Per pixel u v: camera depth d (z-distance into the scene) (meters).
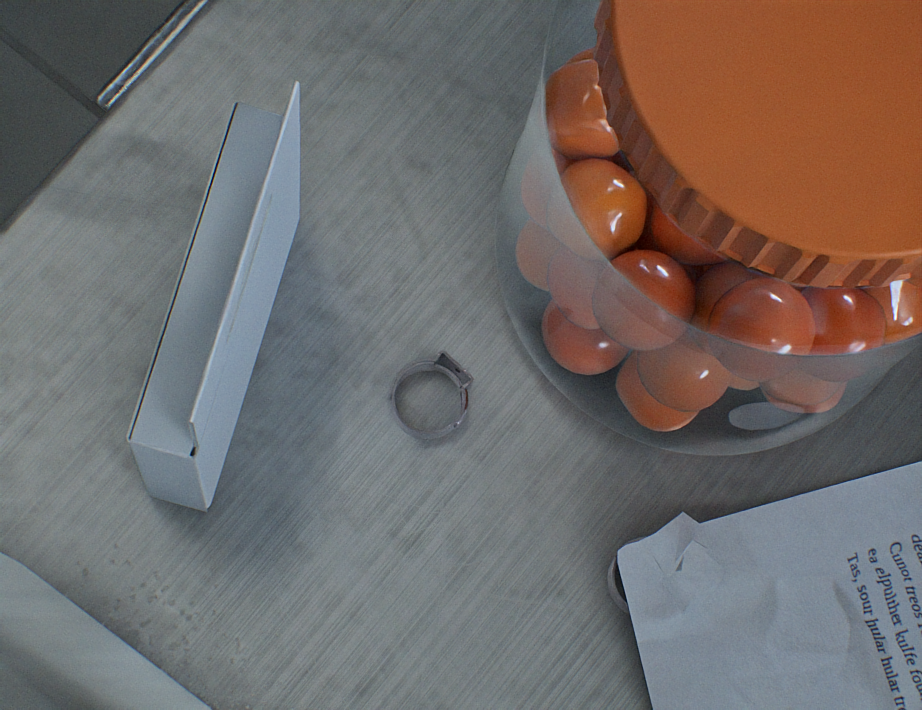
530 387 0.490
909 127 0.360
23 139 1.369
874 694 0.482
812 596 0.485
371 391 0.487
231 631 0.473
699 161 0.355
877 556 0.488
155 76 0.498
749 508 0.489
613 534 0.485
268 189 0.407
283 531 0.479
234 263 0.424
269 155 0.429
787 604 0.484
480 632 0.478
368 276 0.493
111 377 0.483
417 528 0.481
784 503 0.488
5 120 1.371
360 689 0.473
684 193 0.360
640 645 0.473
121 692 0.447
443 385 0.489
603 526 0.485
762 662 0.480
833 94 0.360
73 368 0.482
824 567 0.486
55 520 0.475
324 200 0.495
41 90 1.377
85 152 0.493
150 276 0.488
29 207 0.489
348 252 0.493
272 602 0.475
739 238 0.363
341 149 0.498
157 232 0.491
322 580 0.477
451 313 0.492
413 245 0.495
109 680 0.448
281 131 0.405
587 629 0.480
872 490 0.491
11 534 0.474
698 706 0.476
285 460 0.482
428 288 0.493
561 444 0.488
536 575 0.481
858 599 0.486
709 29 0.360
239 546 0.477
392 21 0.506
